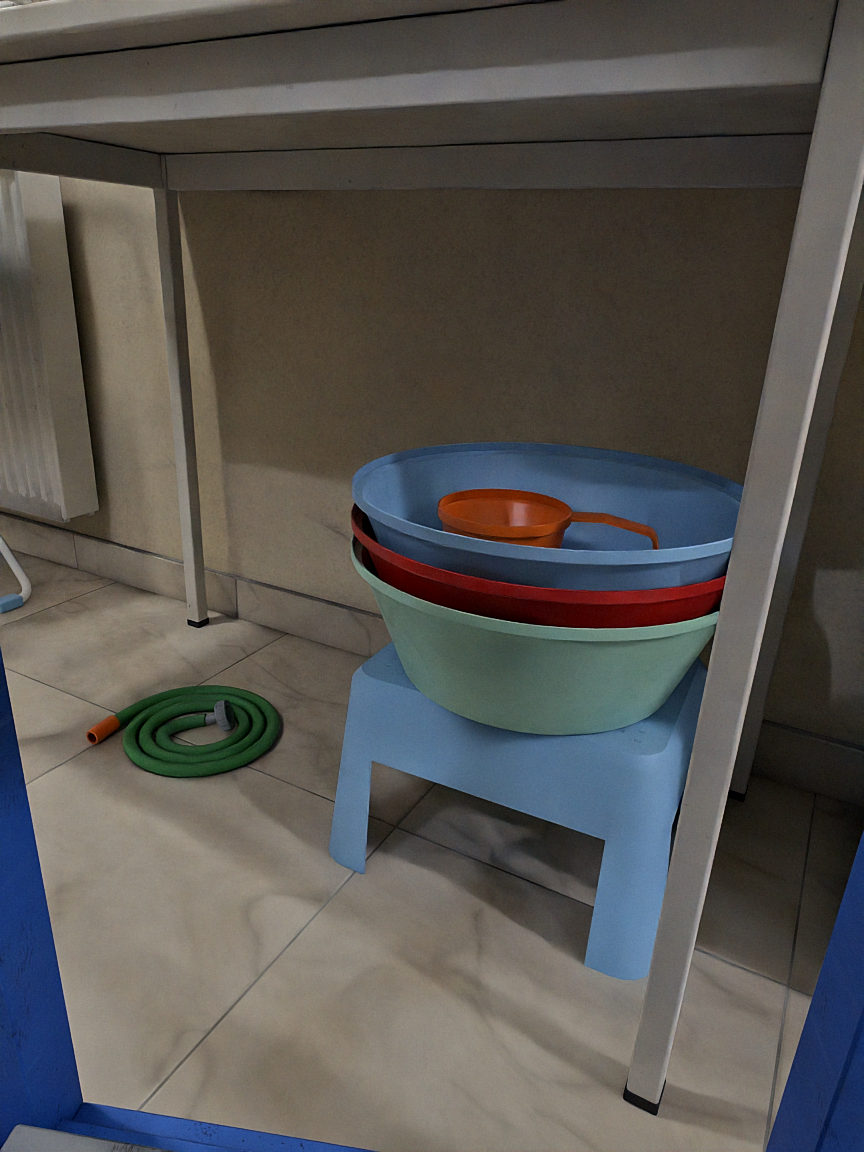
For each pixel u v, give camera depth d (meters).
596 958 0.721
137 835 0.868
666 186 0.803
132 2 0.477
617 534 0.882
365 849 0.818
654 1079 0.590
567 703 0.654
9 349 1.337
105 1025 0.653
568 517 0.732
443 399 1.080
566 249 0.940
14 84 0.597
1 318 1.330
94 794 0.931
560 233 0.938
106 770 0.975
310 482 1.237
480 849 0.869
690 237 0.872
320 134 0.868
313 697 1.158
